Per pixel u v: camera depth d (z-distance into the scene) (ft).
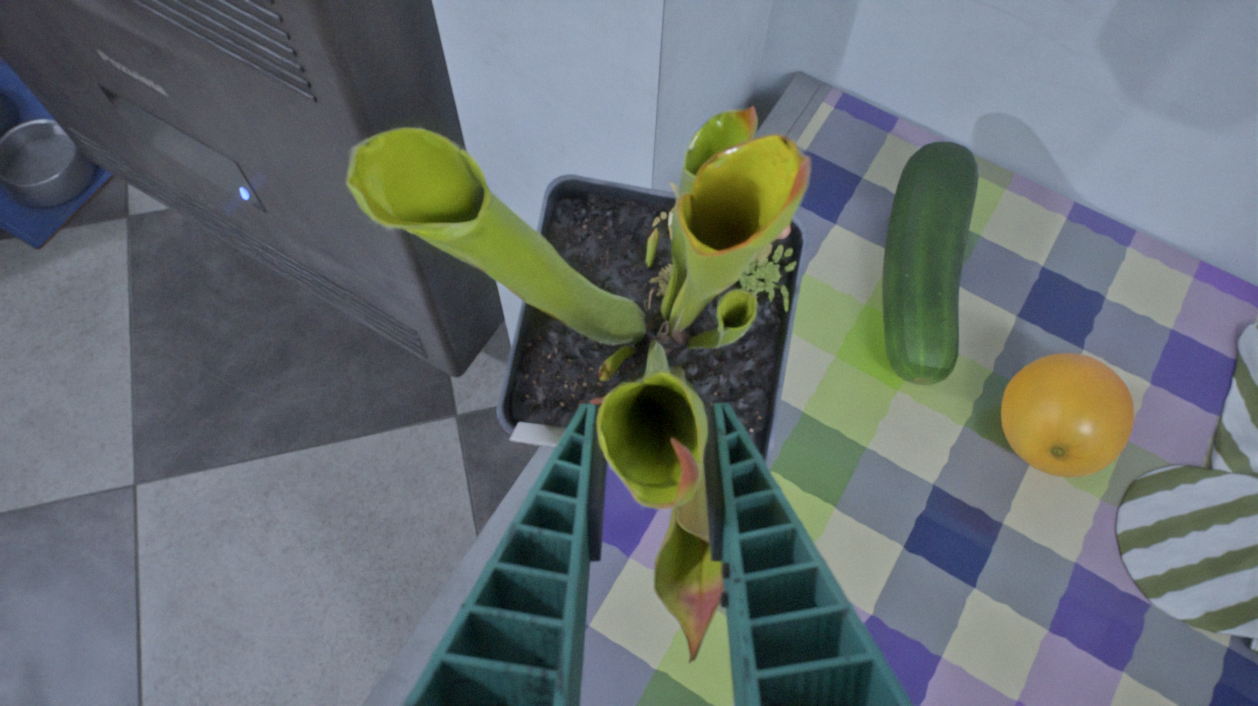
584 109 1.815
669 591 0.691
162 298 4.581
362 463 4.264
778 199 0.524
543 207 0.885
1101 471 1.742
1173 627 1.623
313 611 3.991
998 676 1.588
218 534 4.115
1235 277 1.920
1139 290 1.905
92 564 4.049
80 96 3.359
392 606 4.007
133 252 4.682
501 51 1.810
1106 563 1.670
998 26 1.769
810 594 0.492
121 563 4.053
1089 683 1.587
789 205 0.442
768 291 0.870
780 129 2.052
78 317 4.528
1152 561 1.665
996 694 1.576
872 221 1.957
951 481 1.728
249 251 3.815
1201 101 1.669
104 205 4.789
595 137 1.874
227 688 3.856
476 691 0.436
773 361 0.872
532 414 0.868
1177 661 1.596
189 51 2.478
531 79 1.831
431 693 0.423
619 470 0.554
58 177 4.659
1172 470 1.737
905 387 1.804
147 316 4.539
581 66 1.709
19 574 4.024
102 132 3.588
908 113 2.067
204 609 3.983
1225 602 1.638
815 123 2.058
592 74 1.710
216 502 4.173
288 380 4.421
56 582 4.014
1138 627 1.616
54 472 4.212
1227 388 1.816
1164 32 1.604
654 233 0.873
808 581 0.487
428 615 1.609
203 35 2.342
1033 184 2.006
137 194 4.822
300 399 4.384
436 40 2.370
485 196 0.592
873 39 1.954
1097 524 1.700
